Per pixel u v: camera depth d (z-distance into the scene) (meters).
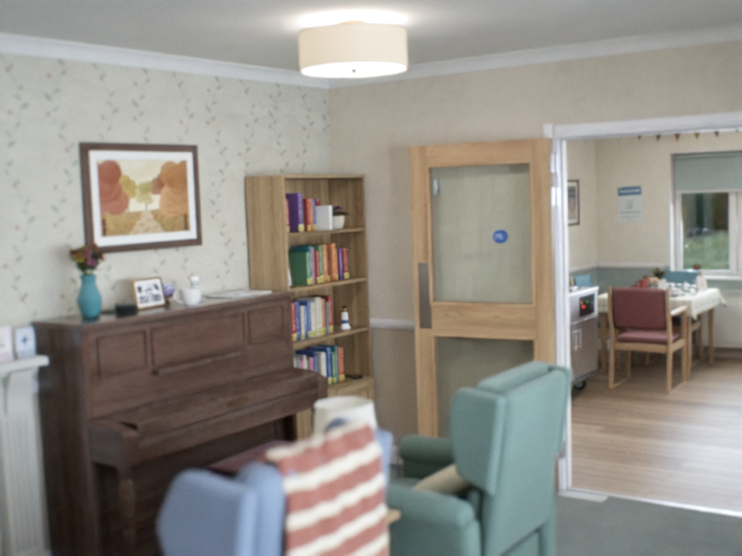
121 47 4.575
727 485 5.332
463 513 3.306
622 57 4.930
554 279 5.193
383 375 6.050
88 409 4.119
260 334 5.044
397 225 5.877
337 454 2.495
